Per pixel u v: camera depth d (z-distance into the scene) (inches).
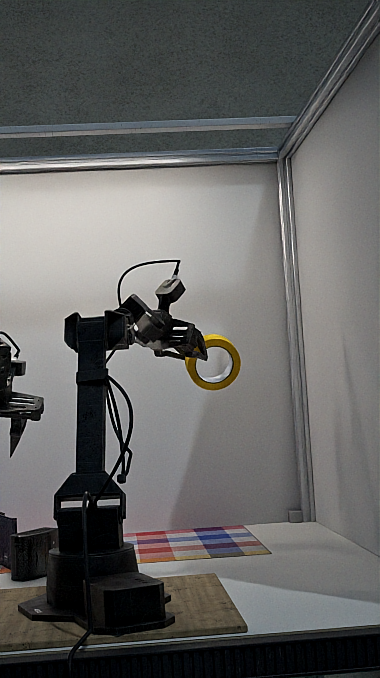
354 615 50.53
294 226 91.38
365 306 68.15
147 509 89.55
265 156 91.66
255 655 46.49
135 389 90.27
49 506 88.88
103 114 95.39
